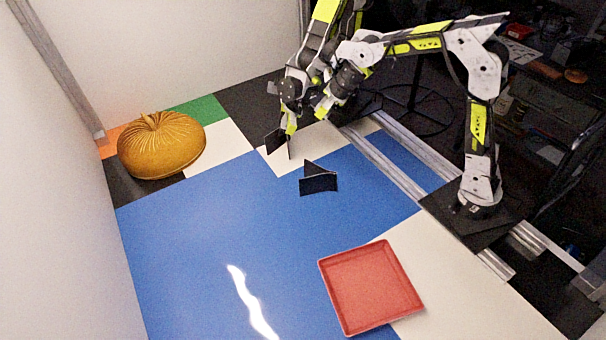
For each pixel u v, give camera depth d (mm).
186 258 832
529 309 710
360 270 782
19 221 416
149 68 1142
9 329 308
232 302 751
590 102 1436
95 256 626
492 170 701
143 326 712
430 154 1001
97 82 1080
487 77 595
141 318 724
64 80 998
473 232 788
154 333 712
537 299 724
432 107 2658
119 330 571
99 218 767
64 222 556
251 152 1084
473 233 790
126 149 984
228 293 766
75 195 675
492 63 576
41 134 641
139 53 1095
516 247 812
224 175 1019
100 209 810
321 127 1154
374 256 805
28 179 496
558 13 1810
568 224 1681
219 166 1047
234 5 1164
